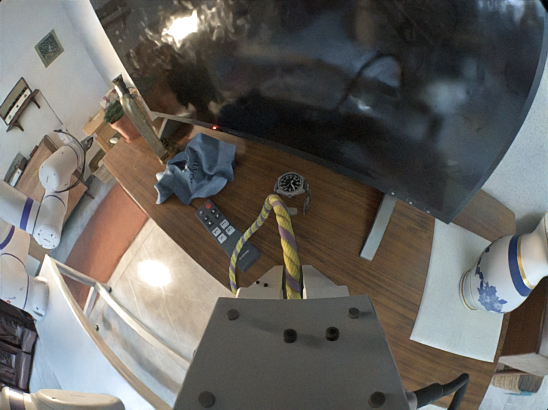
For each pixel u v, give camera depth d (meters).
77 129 1.330
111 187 1.501
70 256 1.223
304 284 0.122
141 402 0.266
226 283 0.361
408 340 0.244
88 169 1.535
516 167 0.218
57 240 0.381
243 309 0.093
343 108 0.243
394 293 0.289
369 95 0.204
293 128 0.333
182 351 0.761
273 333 0.079
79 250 1.224
